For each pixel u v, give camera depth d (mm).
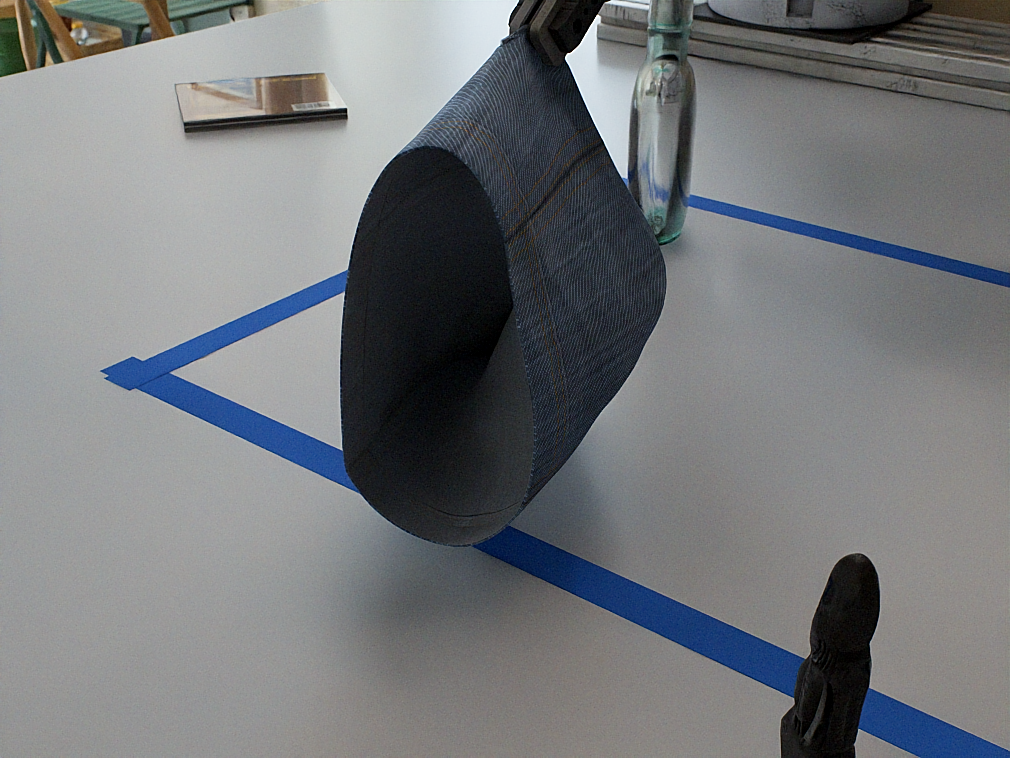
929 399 688
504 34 1416
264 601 538
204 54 1343
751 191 972
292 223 918
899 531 581
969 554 565
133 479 621
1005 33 1244
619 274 546
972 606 533
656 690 489
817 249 872
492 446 595
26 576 553
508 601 537
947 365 722
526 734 469
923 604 534
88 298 806
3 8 4254
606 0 545
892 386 701
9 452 643
